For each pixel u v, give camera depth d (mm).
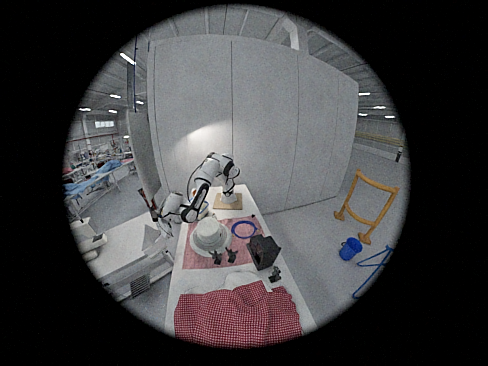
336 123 1624
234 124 1408
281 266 593
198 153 1479
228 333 243
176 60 913
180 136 1343
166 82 1015
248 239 825
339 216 1779
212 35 833
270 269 584
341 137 1769
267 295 409
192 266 598
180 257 648
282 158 1723
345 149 1913
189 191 1676
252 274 546
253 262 642
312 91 1334
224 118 1355
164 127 1250
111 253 518
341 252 1083
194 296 401
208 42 874
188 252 695
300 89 1308
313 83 1277
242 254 703
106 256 479
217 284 502
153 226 879
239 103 1304
